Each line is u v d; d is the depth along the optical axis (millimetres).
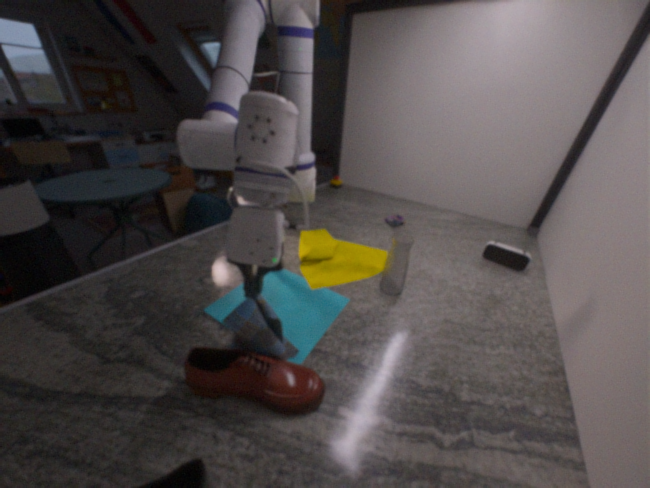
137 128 3871
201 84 3341
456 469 433
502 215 1381
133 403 494
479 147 1321
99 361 565
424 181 1547
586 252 728
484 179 1363
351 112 1641
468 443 467
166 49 3059
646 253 499
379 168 1681
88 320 661
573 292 714
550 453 461
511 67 1136
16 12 2852
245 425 472
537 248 1160
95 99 3498
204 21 2592
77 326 643
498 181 1331
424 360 615
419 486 411
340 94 1599
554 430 495
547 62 1068
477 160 1348
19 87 3026
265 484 402
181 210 2603
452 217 1429
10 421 456
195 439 449
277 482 405
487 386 566
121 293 754
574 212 922
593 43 981
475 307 790
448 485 414
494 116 1237
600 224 712
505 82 1167
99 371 545
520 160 1245
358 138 1683
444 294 836
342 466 427
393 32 1340
